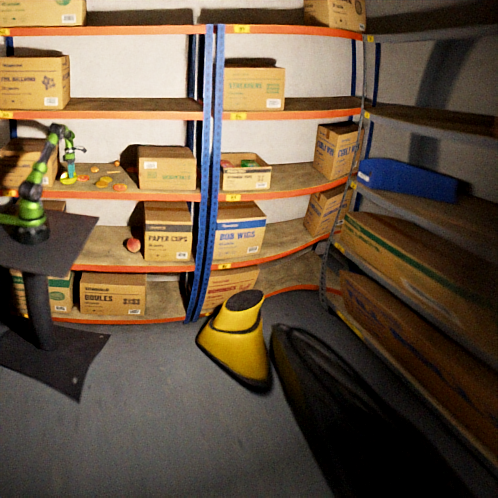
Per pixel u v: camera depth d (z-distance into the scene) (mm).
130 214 2392
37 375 1454
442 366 1548
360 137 1794
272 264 2360
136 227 2374
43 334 1659
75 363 1545
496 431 1531
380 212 1903
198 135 2280
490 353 1402
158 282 2414
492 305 212
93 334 1957
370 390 1344
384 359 1674
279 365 1426
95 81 2299
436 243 1565
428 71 1636
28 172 1987
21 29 1841
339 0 1709
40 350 1684
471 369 1534
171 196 1885
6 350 1614
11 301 2191
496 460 1563
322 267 1828
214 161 1840
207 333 1597
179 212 2059
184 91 2259
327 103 1950
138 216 2389
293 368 1309
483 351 1398
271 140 2251
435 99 1642
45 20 1864
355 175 1729
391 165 1635
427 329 1599
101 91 2304
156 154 1971
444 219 1371
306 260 2179
